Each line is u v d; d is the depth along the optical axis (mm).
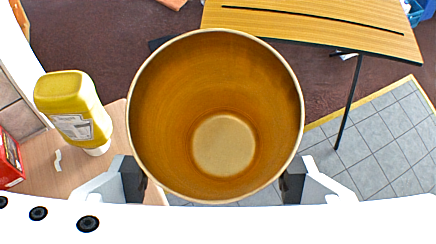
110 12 1806
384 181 1344
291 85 145
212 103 234
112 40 1701
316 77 1594
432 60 1690
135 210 107
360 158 1397
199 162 239
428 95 1564
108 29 1741
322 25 772
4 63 318
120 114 468
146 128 166
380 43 753
